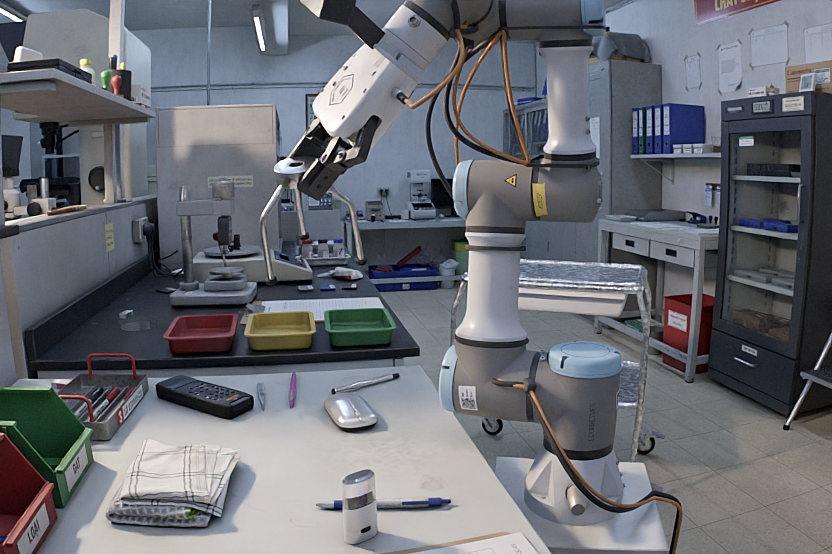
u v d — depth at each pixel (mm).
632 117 3845
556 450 618
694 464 2088
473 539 526
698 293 2892
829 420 2316
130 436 739
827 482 1808
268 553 506
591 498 596
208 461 637
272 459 698
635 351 3566
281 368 1068
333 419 803
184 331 1186
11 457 508
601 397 653
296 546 519
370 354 1092
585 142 659
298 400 893
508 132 5976
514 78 6119
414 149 6016
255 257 1738
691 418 2516
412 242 6134
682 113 3437
